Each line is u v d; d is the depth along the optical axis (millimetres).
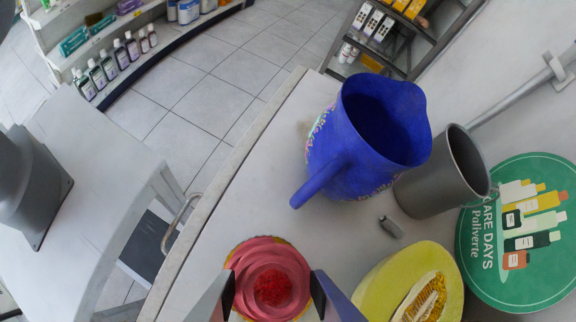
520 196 218
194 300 166
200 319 64
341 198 207
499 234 226
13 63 691
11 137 111
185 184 1021
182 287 168
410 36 1253
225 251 196
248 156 245
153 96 1153
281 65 1599
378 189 181
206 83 1314
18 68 726
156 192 286
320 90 328
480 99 447
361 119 242
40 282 122
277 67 1575
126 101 1077
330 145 173
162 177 293
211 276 181
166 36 1204
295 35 1861
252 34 1683
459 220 306
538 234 166
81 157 214
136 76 1134
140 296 729
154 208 793
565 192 144
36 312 99
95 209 201
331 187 196
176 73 1276
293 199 164
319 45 1900
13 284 89
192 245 190
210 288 90
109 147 237
